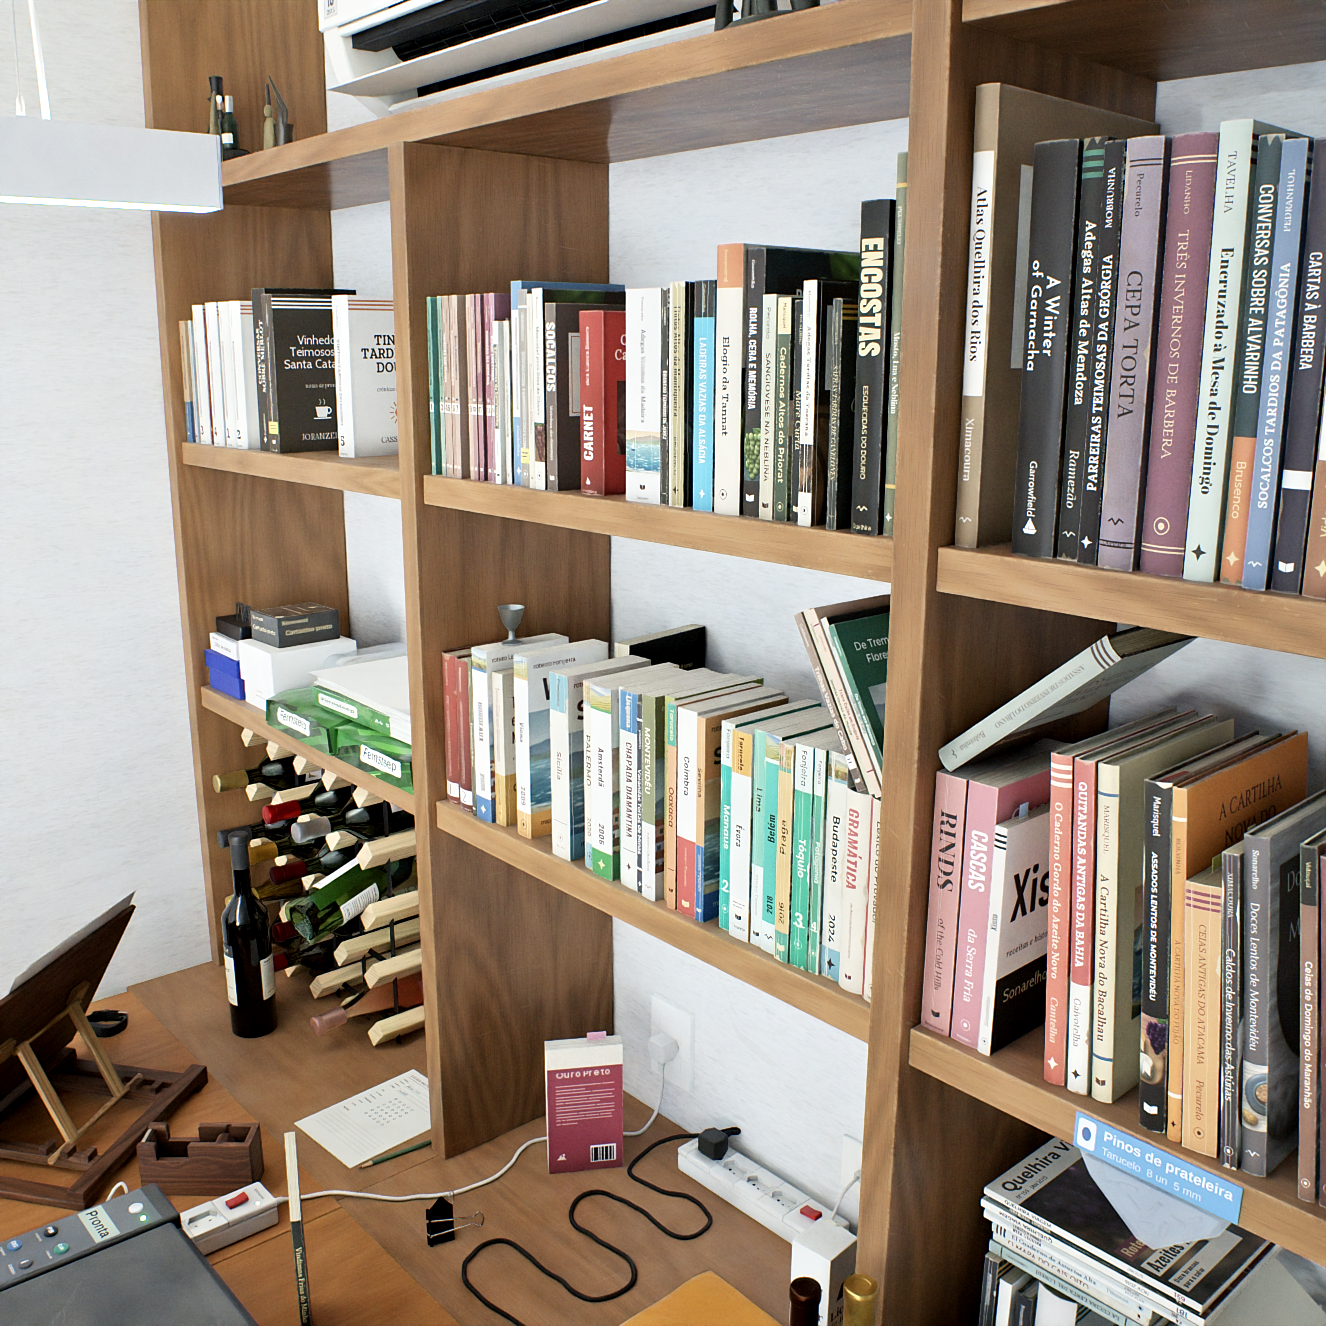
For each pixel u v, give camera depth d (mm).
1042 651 1130
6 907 2079
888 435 1040
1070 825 967
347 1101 1901
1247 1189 881
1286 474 806
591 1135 1734
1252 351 811
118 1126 1812
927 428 975
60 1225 1365
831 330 1082
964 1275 1249
